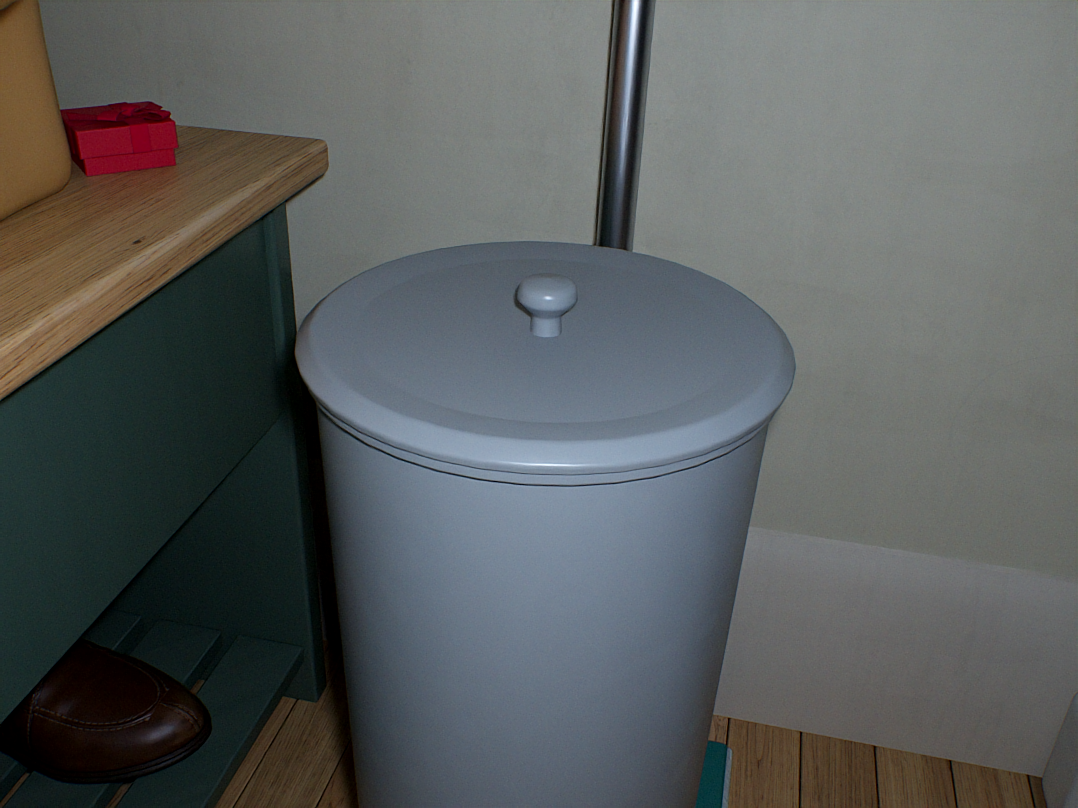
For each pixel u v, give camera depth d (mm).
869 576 770
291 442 735
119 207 523
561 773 445
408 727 454
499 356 423
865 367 705
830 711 832
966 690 793
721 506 409
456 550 390
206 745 736
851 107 629
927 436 718
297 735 827
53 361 418
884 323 688
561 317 459
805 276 685
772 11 614
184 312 579
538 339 439
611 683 424
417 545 397
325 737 826
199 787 705
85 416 503
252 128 724
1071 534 728
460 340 434
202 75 713
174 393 580
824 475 750
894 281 673
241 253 633
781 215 669
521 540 381
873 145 637
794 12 612
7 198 495
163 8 697
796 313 698
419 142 701
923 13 597
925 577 762
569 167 686
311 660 833
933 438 718
